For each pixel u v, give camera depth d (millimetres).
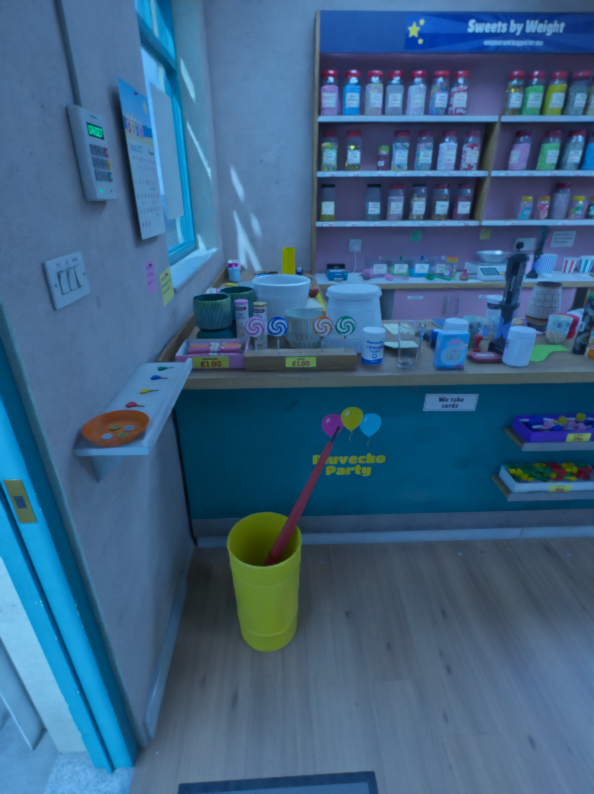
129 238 1140
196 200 2626
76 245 841
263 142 2753
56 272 758
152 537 1291
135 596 1135
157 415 902
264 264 3103
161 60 2078
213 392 1495
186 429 1560
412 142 2773
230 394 1501
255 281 1638
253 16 2465
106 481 962
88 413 879
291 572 1303
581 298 3301
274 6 2448
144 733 1185
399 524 1807
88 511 871
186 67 2324
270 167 2819
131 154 1105
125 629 1059
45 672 1021
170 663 1411
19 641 966
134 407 962
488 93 2665
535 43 2432
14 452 682
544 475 1633
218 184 2855
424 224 2857
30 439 707
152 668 1267
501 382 1352
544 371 1348
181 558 1649
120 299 1068
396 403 1540
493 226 3027
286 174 2841
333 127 2720
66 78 813
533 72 2540
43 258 722
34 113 703
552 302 1682
